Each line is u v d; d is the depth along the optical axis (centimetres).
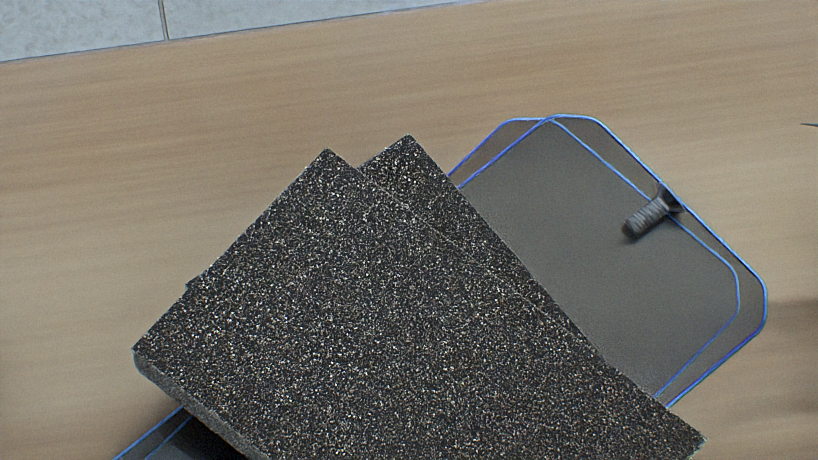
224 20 151.6
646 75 55.4
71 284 53.2
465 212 51.9
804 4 56.1
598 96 55.2
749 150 55.0
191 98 54.7
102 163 54.1
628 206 54.3
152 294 53.3
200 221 53.8
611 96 55.2
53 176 54.0
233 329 48.6
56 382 52.5
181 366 48.4
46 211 53.7
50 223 53.6
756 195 54.6
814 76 55.6
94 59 54.9
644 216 53.7
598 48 55.5
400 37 55.4
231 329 48.6
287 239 49.3
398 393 48.4
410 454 48.0
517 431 48.3
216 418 48.3
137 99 54.6
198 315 48.7
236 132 54.5
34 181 53.9
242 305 48.8
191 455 52.1
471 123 54.8
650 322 53.5
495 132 54.8
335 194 49.6
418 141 54.6
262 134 54.5
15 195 53.8
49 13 151.1
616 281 53.8
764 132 55.1
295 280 49.0
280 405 48.2
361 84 55.0
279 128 54.6
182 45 55.1
